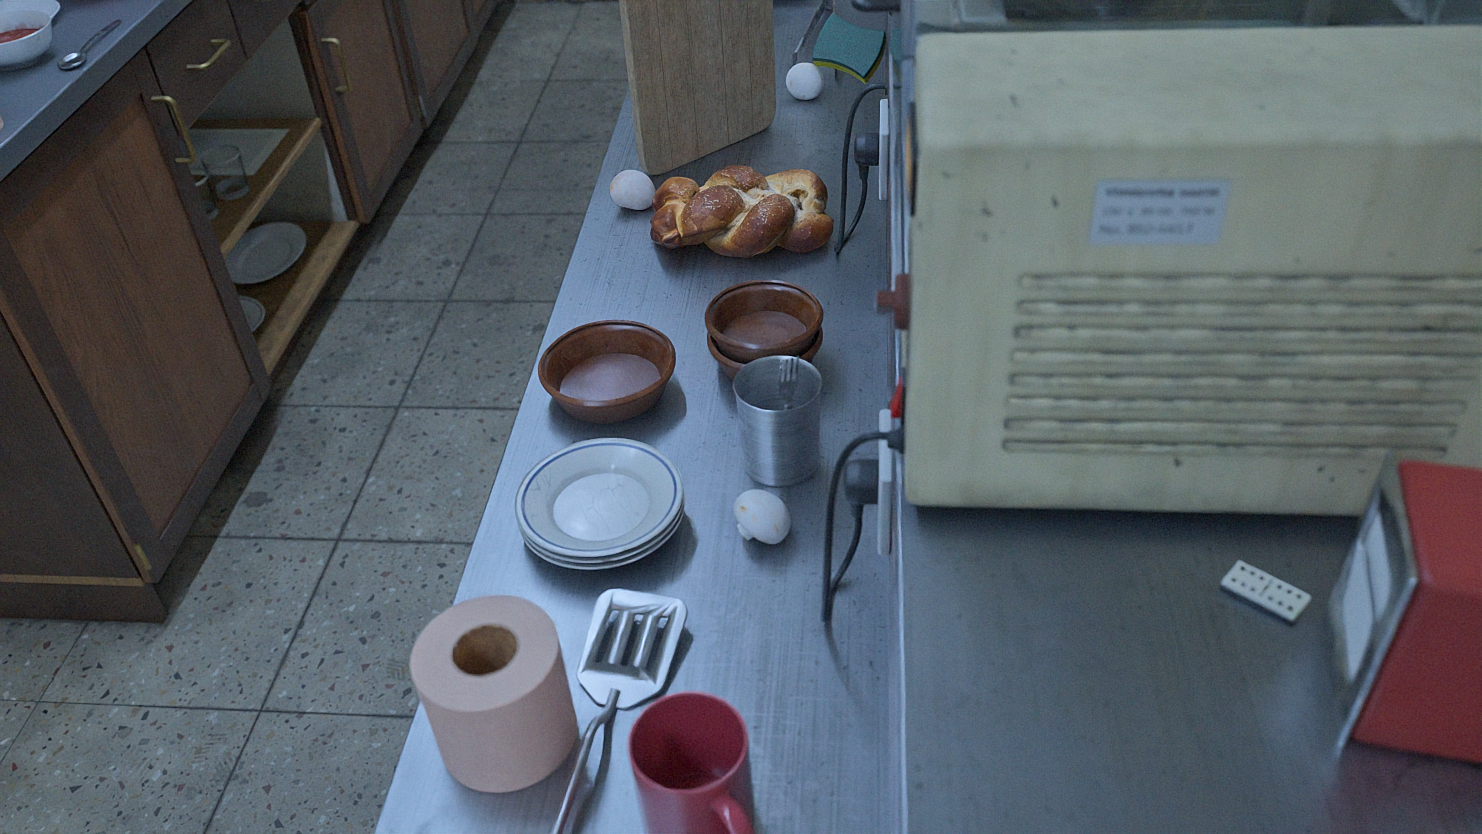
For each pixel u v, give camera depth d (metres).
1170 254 0.699
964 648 0.770
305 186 3.038
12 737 2.094
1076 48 0.740
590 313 1.378
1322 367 0.740
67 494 2.065
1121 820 0.675
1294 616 0.764
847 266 1.421
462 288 3.053
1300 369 0.742
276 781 1.998
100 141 2.028
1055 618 0.784
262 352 2.690
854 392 1.248
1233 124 0.659
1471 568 0.617
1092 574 0.810
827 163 1.604
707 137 1.622
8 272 1.807
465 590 1.073
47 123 1.874
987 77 0.717
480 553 1.106
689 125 1.592
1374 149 0.648
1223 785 0.687
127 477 2.107
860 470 0.981
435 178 3.482
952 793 0.693
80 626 2.276
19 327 1.843
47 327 1.895
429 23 3.505
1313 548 0.816
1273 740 0.707
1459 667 0.643
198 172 2.738
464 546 2.377
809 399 1.155
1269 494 0.808
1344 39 0.729
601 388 1.266
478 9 3.973
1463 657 0.638
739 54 1.588
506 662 0.938
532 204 3.343
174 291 2.252
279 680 2.155
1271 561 0.810
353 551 2.384
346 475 2.552
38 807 1.986
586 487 1.134
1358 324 0.718
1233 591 0.787
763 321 1.294
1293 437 0.776
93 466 2.024
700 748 0.898
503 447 2.591
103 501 2.075
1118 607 0.787
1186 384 0.753
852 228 1.464
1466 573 0.614
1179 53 0.727
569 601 1.057
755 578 1.065
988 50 0.744
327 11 2.855
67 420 1.959
